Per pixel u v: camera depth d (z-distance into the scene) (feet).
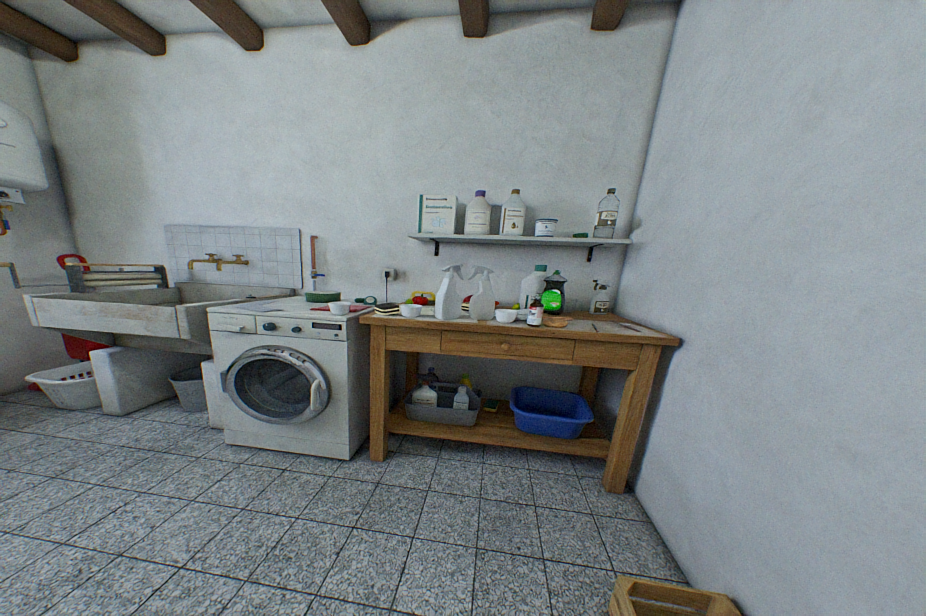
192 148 5.383
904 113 1.559
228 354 3.929
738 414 2.362
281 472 3.833
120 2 4.373
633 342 3.151
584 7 4.108
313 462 4.053
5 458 3.865
